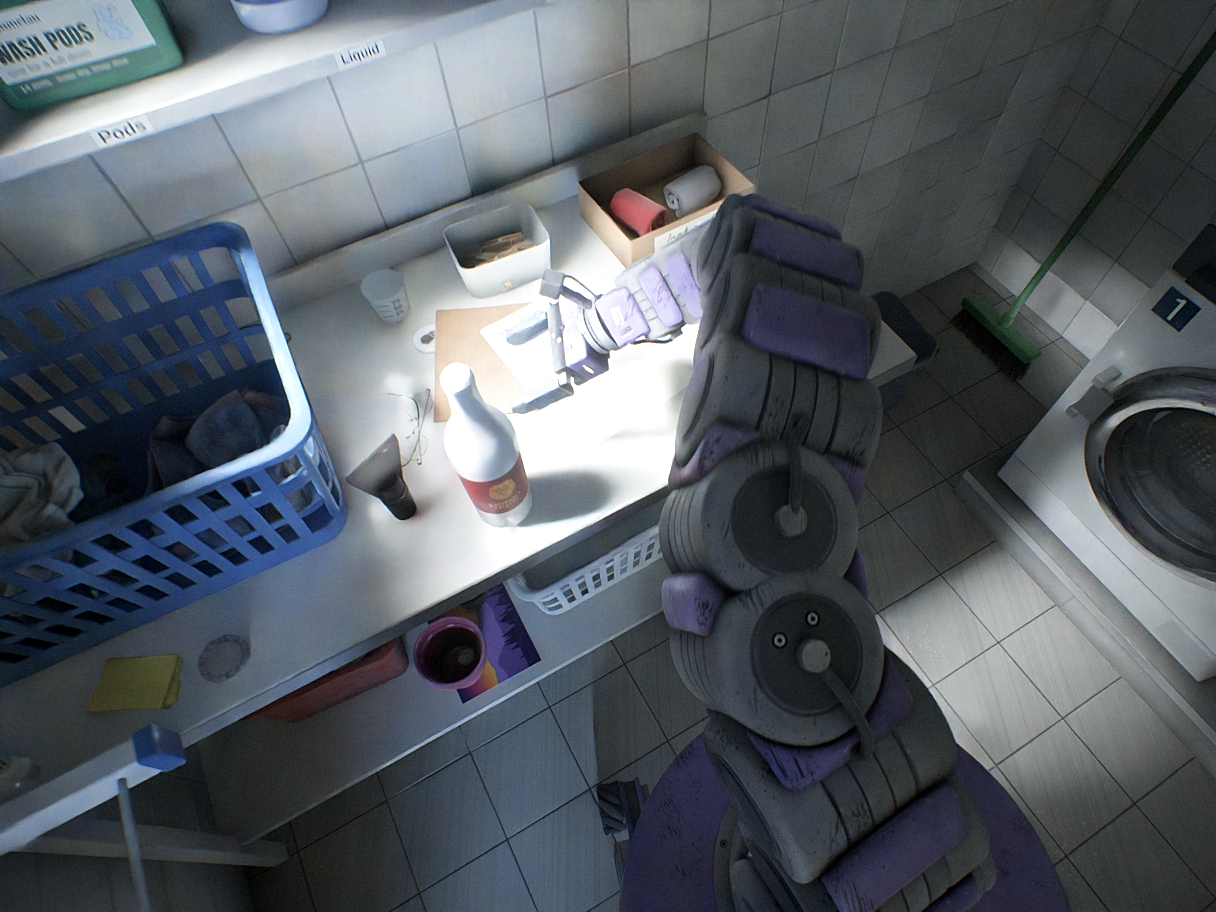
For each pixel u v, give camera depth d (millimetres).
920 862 384
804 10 1272
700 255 594
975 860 410
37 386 1048
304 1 719
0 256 929
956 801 387
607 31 1115
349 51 721
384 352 1109
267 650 874
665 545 453
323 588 913
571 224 1244
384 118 1044
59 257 966
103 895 1113
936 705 387
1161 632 1584
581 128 1226
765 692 361
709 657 379
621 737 1663
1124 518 1482
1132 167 1817
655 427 1024
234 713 851
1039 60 1731
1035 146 2026
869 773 372
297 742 1466
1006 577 1833
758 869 448
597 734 1668
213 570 926
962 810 391
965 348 2213
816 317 427
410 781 1628
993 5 1505
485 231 1176
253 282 832
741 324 433
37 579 795
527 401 880
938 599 1809
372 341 1121
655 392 1052
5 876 959
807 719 363
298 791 1419
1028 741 1634
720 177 1250
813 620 368
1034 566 1795
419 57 1004
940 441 2046
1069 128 1918
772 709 361
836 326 428
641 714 1688
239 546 843
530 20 1042
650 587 1614
